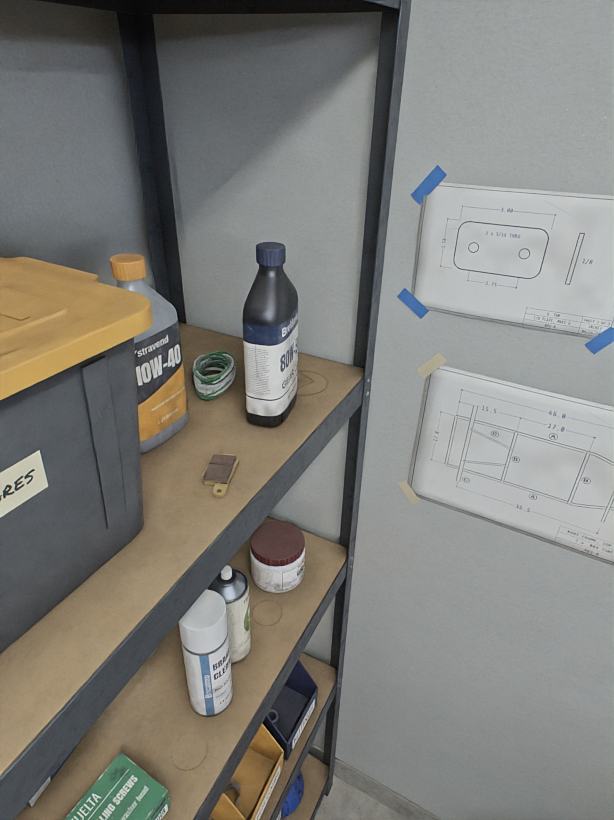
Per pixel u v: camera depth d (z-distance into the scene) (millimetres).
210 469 649
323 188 822
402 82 681
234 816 1029
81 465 454
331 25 717
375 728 1450
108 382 444
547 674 1074
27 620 463
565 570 941
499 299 776
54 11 744
